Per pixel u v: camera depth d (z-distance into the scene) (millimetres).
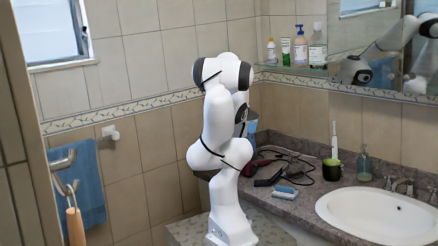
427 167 2019
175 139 2407
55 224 601
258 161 2419
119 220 2289
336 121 2355
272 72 2645
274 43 2577
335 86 2304
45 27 2009
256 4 2584
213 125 1620
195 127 2472
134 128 2250
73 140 2077
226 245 1762
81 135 2095
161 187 2405
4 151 552
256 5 2585
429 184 2009
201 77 1600
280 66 2401
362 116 2220
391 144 2131
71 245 683
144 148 2303
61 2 2034
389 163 2141
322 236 1817
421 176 2029
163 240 2472
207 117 1614
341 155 2357
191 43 2366
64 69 2000
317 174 2291
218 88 1593
